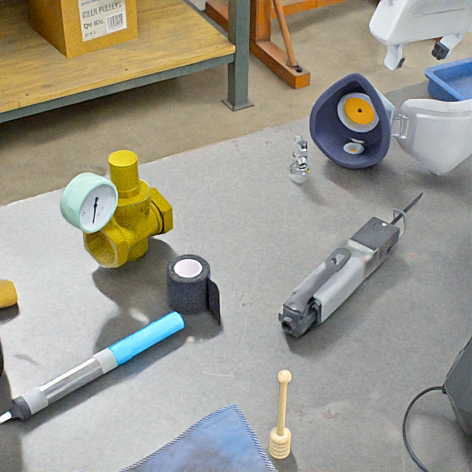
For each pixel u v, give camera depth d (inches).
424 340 41.96
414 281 44.95
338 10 142.62
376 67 129.48
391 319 42.95
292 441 37.59
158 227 45.56
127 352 40.21
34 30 117.88
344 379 40.14
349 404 39.08
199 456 36.88
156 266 45.57
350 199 49.84
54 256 46.05
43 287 44.34
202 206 49.24
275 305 43.58
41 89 107.02
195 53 113.82
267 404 39.03
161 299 43.80
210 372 40.36
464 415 36.28
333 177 51.34
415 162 52.51
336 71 128.52
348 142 52.85
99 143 114.53
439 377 40.28
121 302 43.62
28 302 43.55
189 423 38.23
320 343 41.74
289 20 139.93
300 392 39.55
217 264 45.73
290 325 41.16
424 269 45.62
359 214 48.86
